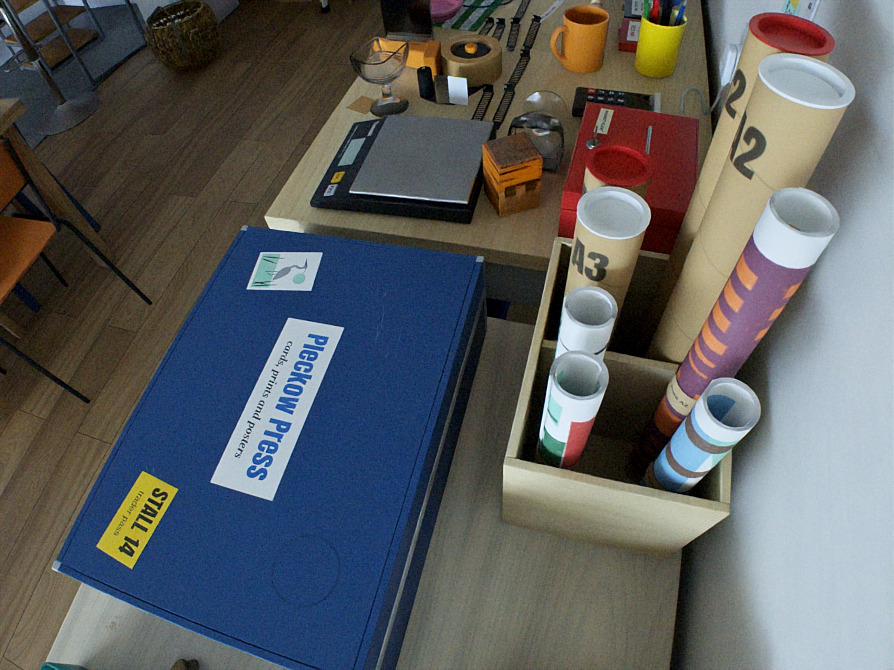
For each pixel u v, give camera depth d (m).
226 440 0.525
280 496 0.488
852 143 0.373
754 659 0.375
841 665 0.265
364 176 0.759
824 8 0.444
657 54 0.875
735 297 0.330
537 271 0.780
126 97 2.821
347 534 0.464
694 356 0.402
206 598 0.441
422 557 0.571
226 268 0.655
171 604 0.439
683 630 0.561
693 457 0.387
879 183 0.327
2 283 1.422
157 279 1.981
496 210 0.743
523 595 0.568
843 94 0.271
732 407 0.373
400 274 0.624
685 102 0.868
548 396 0.388
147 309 1.901
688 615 0.558
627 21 1.002
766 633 0.368
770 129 0.289
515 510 0.554
